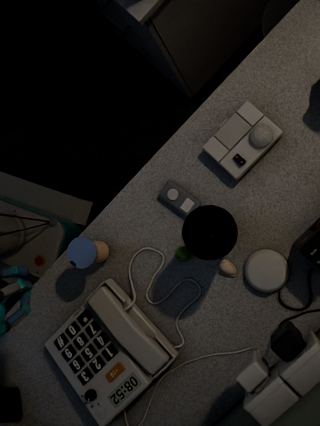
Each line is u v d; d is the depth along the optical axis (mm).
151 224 822
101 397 777
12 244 1556
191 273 797
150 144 1755
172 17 1129
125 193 838
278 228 760
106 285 813
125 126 1786
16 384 883
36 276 1598
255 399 576
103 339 790
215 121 798
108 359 780
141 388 753
